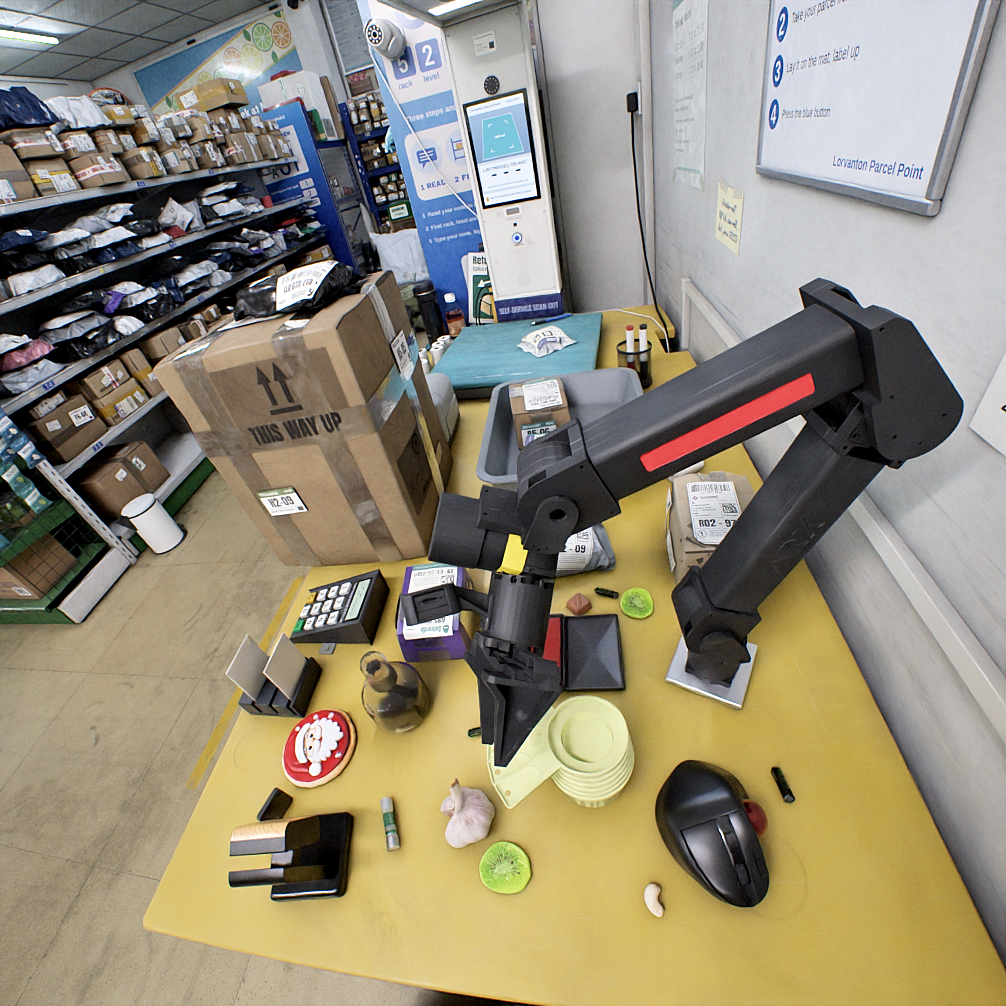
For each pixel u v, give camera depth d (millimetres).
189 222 2866
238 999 898
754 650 538
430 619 372
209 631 1793
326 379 583
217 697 1539
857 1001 308
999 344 307
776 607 584
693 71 887
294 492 705
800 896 364
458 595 390
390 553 789
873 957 324
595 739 432
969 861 361
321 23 4194
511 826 458
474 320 1594
